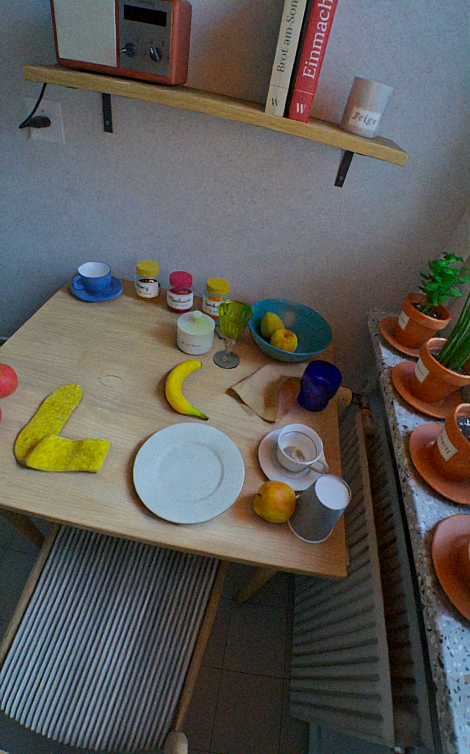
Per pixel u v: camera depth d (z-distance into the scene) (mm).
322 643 707
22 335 750
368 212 789
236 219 843
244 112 546
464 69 572
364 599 586
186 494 567
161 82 558
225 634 1019
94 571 717
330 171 737
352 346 1082
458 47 551
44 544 731
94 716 545
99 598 682
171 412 686
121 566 733
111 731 538
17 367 685
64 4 480
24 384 660
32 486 527
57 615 645
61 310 836
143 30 502
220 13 565
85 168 793
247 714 886
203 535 531
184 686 615
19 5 573
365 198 767
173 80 554
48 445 550
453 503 475
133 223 882
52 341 756
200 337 775
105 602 681
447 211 759
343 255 874
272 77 515
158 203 837
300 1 442
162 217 862
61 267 1006
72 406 639
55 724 528
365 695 508
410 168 709
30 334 758
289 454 656
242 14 562
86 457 563
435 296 632
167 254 935
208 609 714
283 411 742
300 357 790
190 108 550
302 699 726
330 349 941
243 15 563
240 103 587
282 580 1166
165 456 608
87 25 499
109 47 521
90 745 517
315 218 816
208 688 914
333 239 847
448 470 481
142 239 912
